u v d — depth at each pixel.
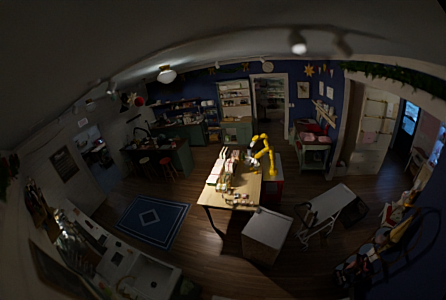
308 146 2.878
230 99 4.638
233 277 1.719
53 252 0.561
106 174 4.852
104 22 0.229
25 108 0.345
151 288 1.145
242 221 2.583
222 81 4.262
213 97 4.788
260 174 2.460
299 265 1.628
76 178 2.760
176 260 2.059
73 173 2.674
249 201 2.021
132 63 0.946
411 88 0.440
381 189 2.082
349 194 1.498
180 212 2.986
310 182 3.007
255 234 1.498
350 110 2.433
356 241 1.533
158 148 3.707
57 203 2.116
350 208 2.108
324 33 0.626
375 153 2.248
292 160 3.816
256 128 4.941
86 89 1.097
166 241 2.399
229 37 0.885
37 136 1.673
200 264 1.972
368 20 0.222
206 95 4.813
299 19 0.462
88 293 0.454
